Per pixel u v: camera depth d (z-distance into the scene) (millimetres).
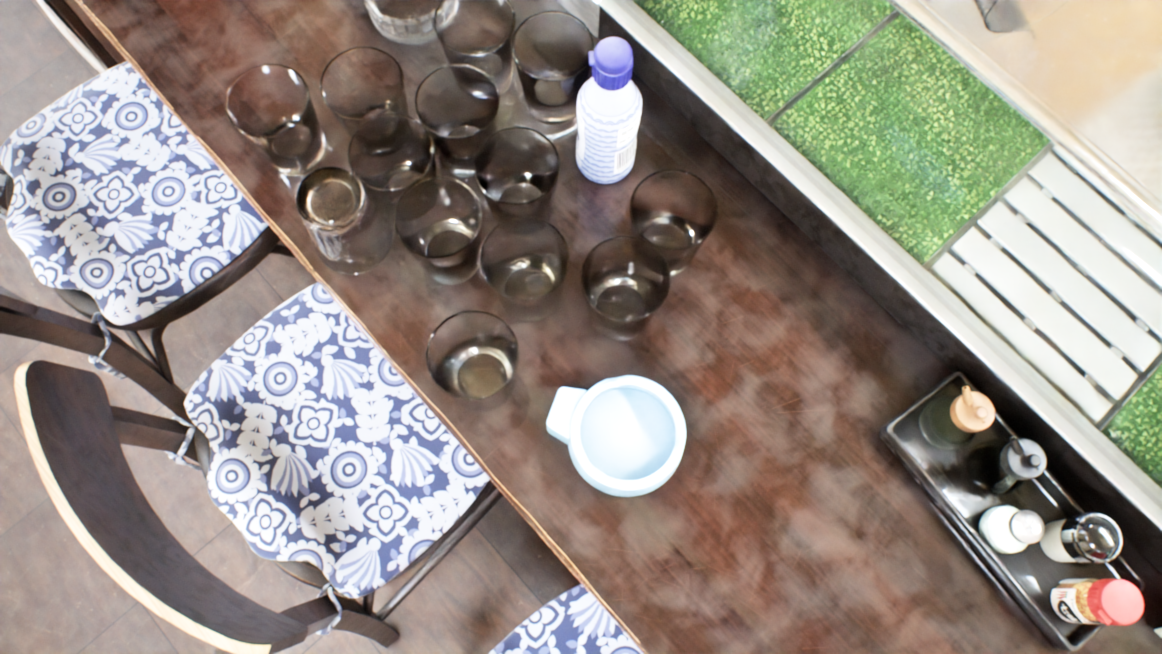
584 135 899
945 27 722
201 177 1302
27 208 1284
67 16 1475
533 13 1052
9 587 1757
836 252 940
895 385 918
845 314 941
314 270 953
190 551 1781
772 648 840
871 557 866
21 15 2161
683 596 854
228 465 1173
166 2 1055
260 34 1041
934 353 922
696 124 992
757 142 924
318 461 1175
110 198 1288
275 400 1201
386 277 951
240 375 1210
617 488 845
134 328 1296
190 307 1302
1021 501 877
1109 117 697
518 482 886
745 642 842
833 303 944
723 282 951
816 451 897
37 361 939
